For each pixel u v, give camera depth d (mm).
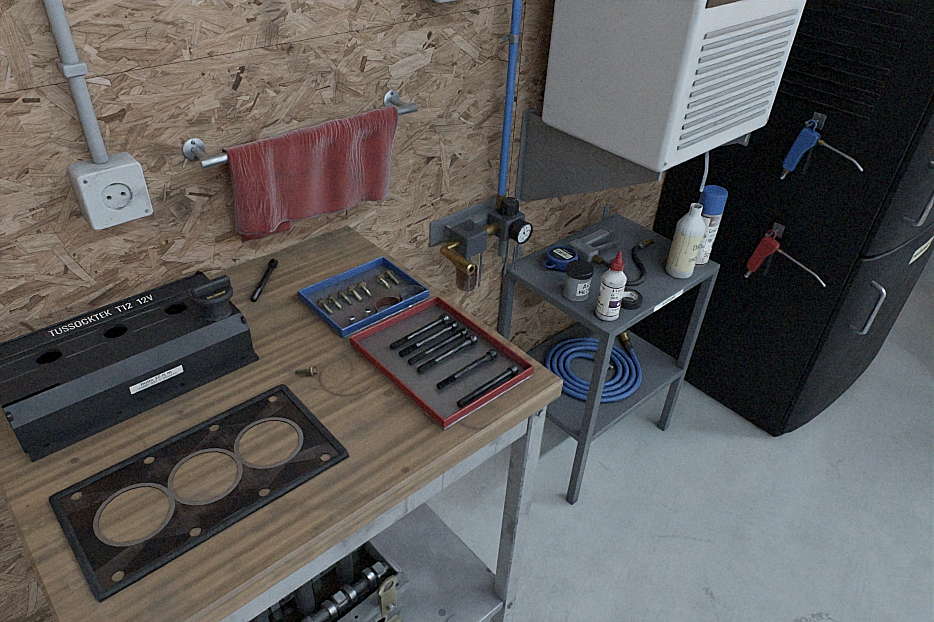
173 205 1055
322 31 1083
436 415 893
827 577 1749
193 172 1052
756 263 1889
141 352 894
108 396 871
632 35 1193
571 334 2083
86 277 1018
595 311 1572
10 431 859
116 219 961
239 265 1178
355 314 1077
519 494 1116
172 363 913
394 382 951
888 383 2361
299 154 1085
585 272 1573
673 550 1793
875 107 1559
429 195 1425
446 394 942
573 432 1761
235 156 1012
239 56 1013
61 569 713
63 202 945
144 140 978
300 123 1136
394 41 1183
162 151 1004
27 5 811
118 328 1014
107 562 720
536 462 1093
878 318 2017
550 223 1778
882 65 1517
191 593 698
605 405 1844
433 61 1262
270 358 990
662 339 2318
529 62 1435
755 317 2009
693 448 2082
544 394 961
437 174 1411
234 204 1065
